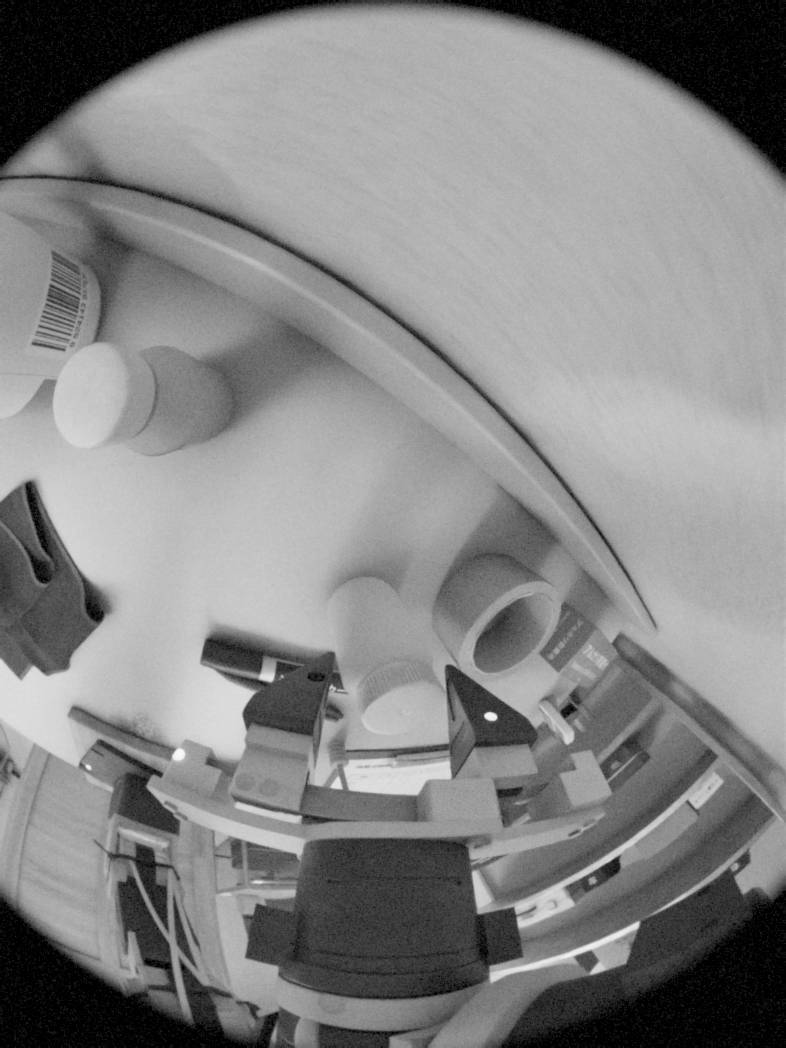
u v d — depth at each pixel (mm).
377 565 212
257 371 147
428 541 218
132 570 159
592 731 1157
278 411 159
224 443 155
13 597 113
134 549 156
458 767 98
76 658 160
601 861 460
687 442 60
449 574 234
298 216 64
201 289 116
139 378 56
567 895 449
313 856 51
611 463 108
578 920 407
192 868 529
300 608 207
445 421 157
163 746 218
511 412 136
